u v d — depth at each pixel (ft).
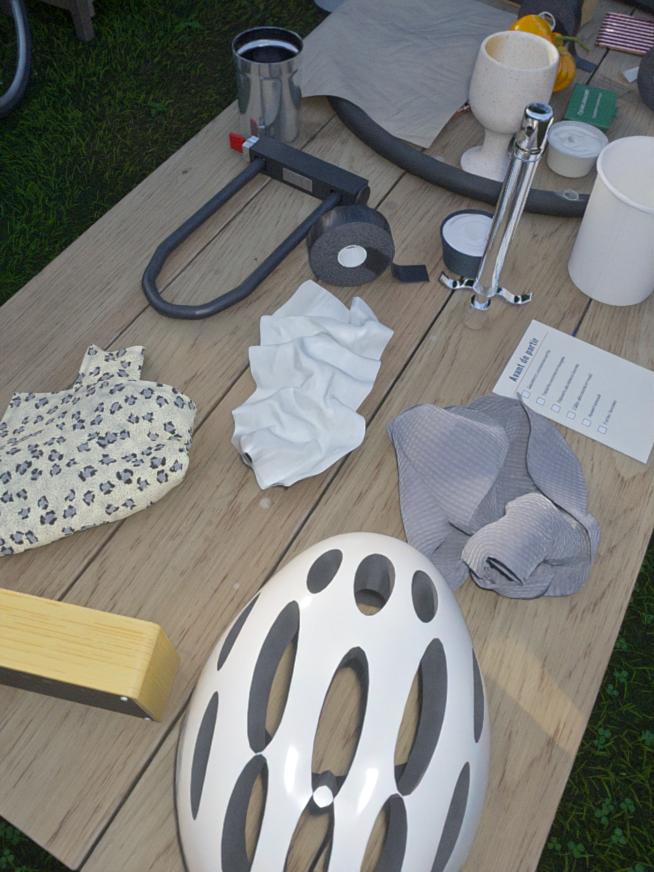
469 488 1.717
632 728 3.919
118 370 1.994
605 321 2.244
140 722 1.547
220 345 2.148
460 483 1.732
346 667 1.626
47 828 1.426
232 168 2.628
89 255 2.354
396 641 1.218
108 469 1.749
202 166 2.631
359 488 1.887
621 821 3.656
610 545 1.811
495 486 1.863
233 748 1.172
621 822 3.653
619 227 2.028
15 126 6.899
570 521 1.716
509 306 2.269
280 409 1.890
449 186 2.533
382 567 1.390
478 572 1.573
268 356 1.999
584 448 1.974
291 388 1.930
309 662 1.204
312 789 1.152
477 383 2.093
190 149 2.687
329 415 1.888
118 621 1.374
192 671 1.612
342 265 2.209
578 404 2.054
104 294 2.257
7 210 6.199
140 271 2.317
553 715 1.575
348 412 1.892
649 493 1.899
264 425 1.923
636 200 2.276
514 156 1.680
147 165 6.587
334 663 1.191
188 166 2.629
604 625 1.693
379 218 2.119
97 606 1.691
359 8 3.183
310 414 1.936
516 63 2.426
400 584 1.301
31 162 6.584
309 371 1.925
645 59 2.848
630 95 2.982
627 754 3.842
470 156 2.643
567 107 2.798
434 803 1.138
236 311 2.226
